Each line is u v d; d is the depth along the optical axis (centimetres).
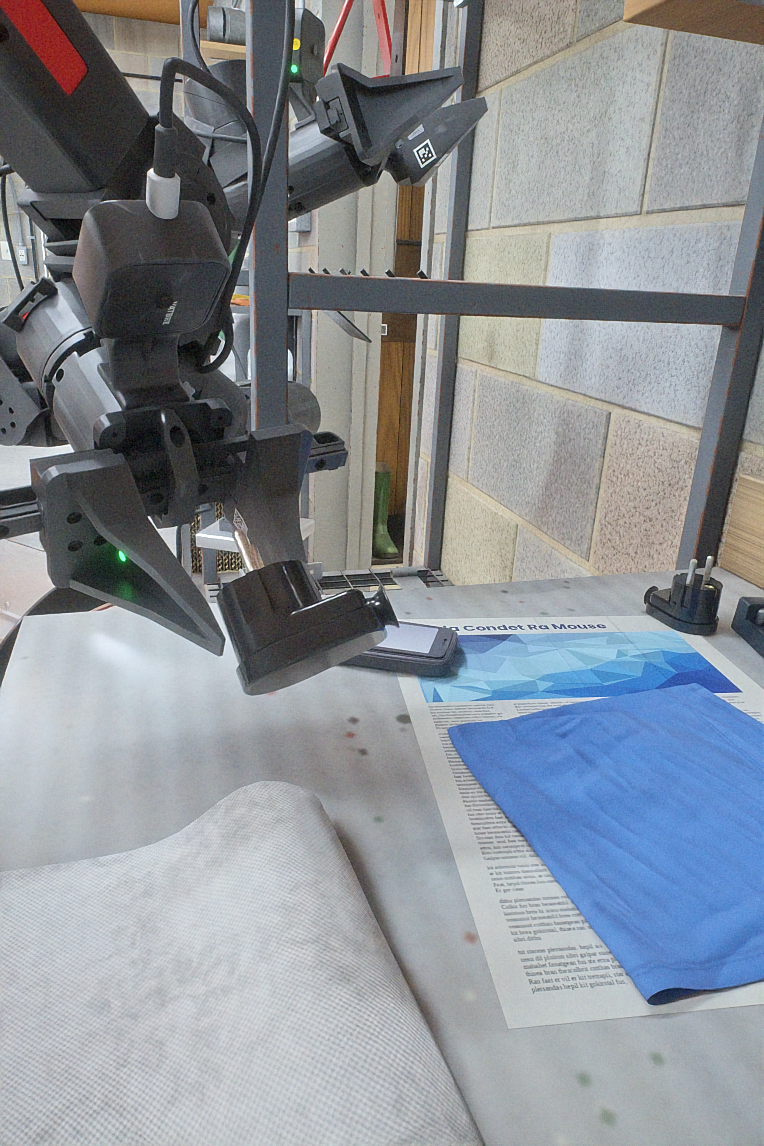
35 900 29.9
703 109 73.7
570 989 28.1
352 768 40.1
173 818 35.8
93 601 143.4
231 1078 23.0
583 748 42.0
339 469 258.1
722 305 65.6
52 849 33.5
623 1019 27.1
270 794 33.0
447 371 135.3
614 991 28.1
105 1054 24.3
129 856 32.4
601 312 62.7
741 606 57.6
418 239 319.2
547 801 37.4
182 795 37.4
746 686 50.5
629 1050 26.0
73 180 33.0
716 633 58.2
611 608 61.8
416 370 154.2
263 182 36.4
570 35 95.2
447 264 129.5
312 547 267.2
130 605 29.8
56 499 27.7
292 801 33.0
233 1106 22.3
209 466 34.9
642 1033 26.6
